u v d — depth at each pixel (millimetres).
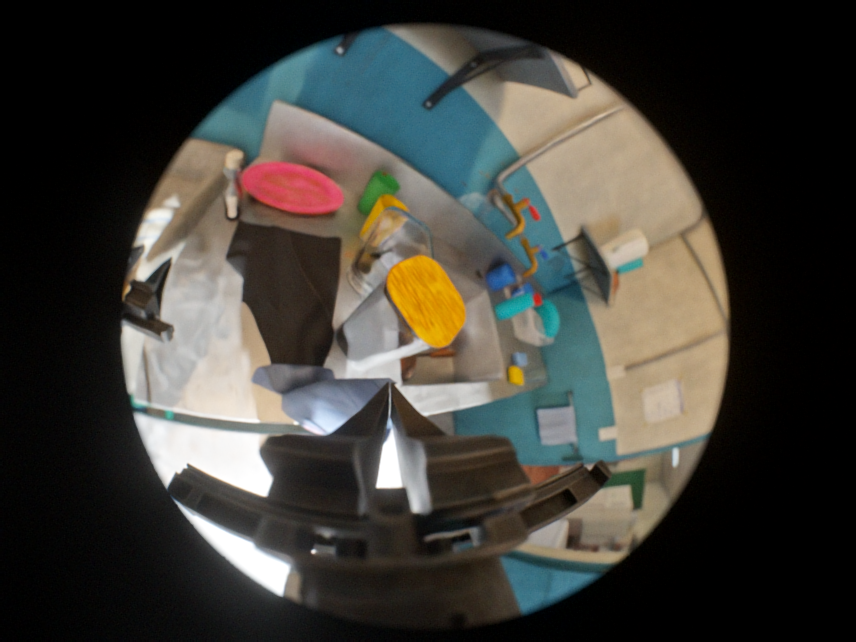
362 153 353
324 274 328
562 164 378
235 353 195
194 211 166
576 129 240
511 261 836
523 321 1073
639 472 1550
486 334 789
